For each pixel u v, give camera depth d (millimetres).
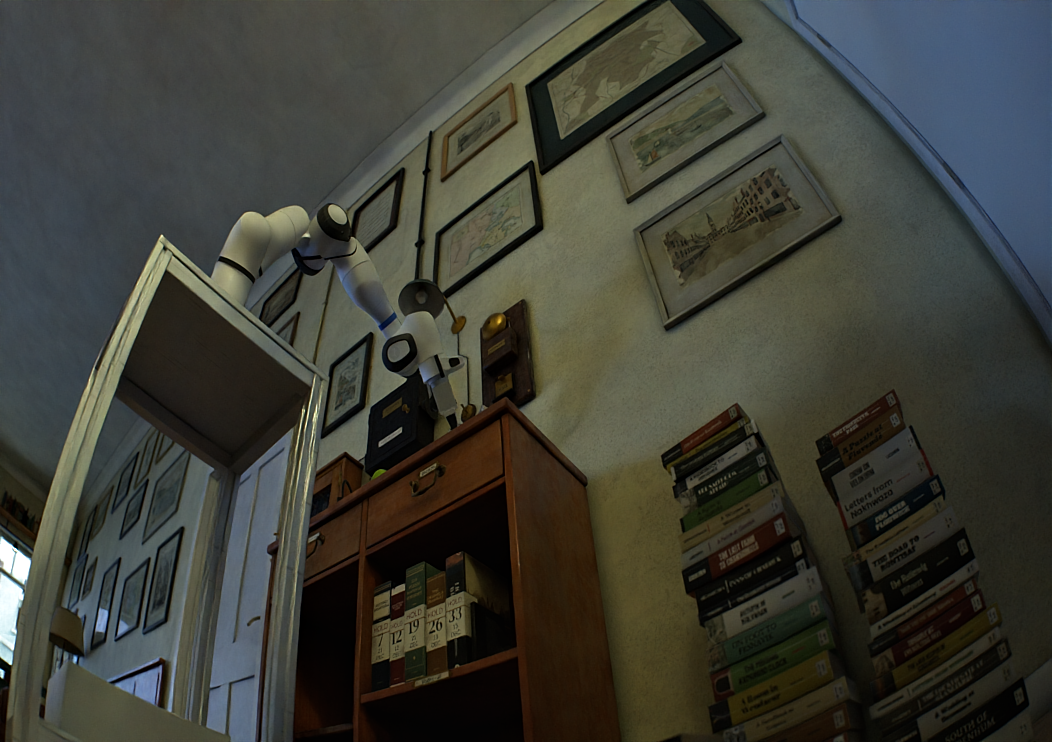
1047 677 624
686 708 1092
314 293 3387
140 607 3123
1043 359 892
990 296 1041
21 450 5082
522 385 1831
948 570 680
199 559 2873
